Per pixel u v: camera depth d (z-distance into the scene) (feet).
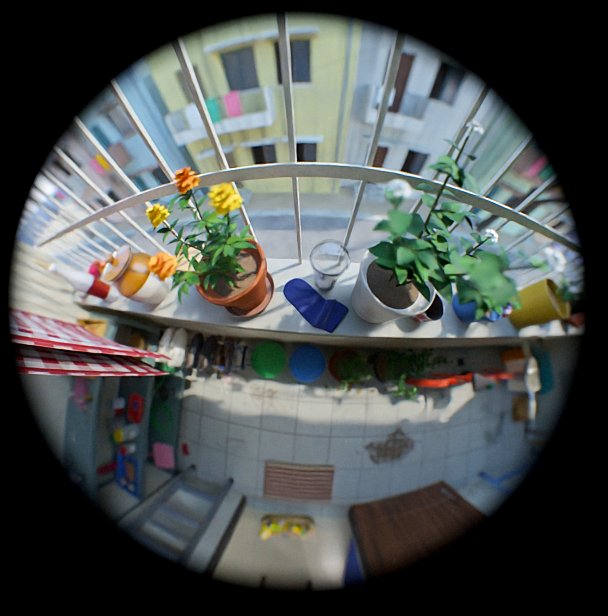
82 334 1.059
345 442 3.480
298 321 1.443
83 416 1.466
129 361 1.132
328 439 3.547
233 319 1.485
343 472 3.157
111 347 0.806
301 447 3.507
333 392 4.006
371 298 0.962
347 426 3.640
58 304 1.597
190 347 2.627
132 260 1.154
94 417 1.481
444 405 3.507
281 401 3.998
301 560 2.042
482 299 0.415
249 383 4.208
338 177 0.738
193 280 0.693
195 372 4.359
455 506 1.706
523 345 1.835
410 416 3.546
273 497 2.938
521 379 1.878
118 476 1.839
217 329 3.372
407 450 3.190
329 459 3.333
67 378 1.648
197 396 4.092
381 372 3.459
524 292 1.068
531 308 0.966
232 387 4.179
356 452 3.346
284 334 2.856
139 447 2.252
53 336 0.578
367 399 3.860
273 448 3.523
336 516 2.631
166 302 1.604
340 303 1.459
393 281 1.061
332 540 2.304
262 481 3.154
